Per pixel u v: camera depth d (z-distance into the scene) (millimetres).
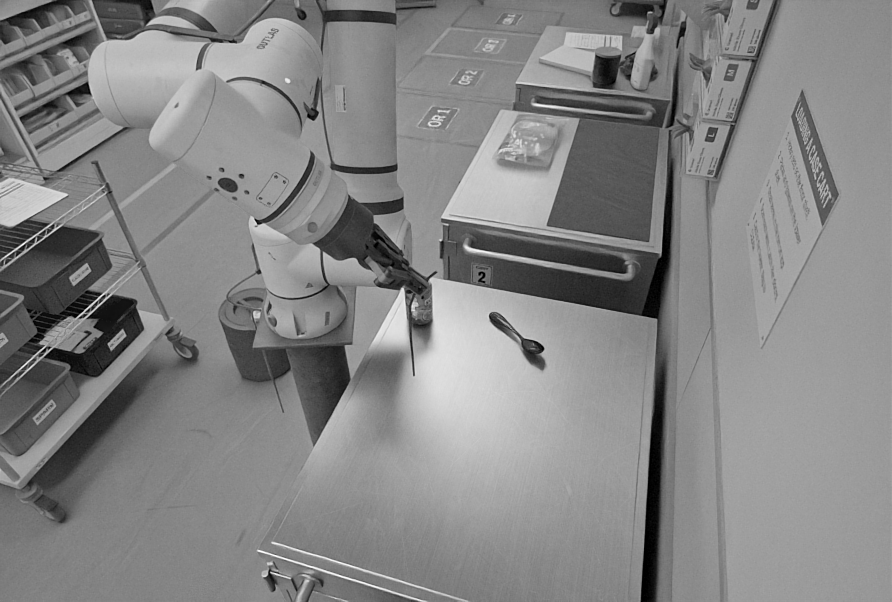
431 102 4802
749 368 838
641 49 2409
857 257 566
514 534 1048
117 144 4298
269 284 1328
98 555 2050
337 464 1156
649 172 1975
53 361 2193
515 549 1028
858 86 647
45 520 2147
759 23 1129
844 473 508
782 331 733
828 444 549
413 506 1089
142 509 2176
